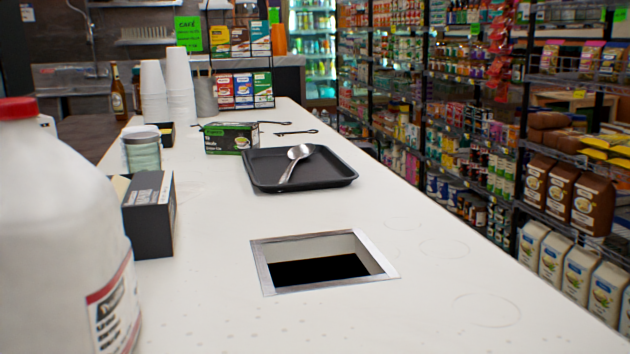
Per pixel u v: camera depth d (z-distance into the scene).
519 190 2.642
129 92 4.621
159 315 0.578
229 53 1.958
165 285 0.646
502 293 0.603
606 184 2.111
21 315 0.414
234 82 1.991
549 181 2.396
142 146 1.206
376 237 0.773
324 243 0.789
